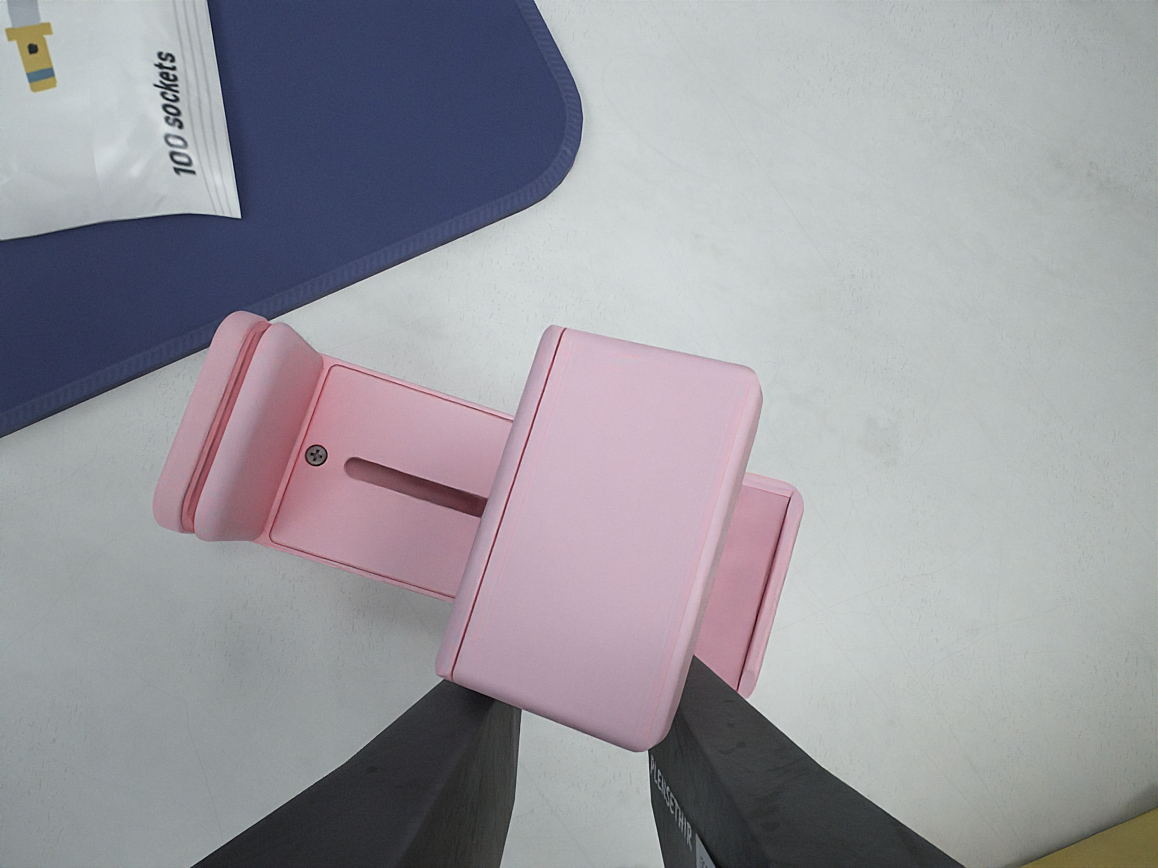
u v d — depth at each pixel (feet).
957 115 0.626
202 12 0.551
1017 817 0.572
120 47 0.517
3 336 0.526
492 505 0.277
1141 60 0.648
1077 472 0.605
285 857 0.197
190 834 0.515
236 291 0.545
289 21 0.568
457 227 0.565
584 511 0.265
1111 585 0.598
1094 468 0.606
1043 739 0.580
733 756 0.246
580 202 0.587
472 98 0.576
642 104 0.600
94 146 0.513
